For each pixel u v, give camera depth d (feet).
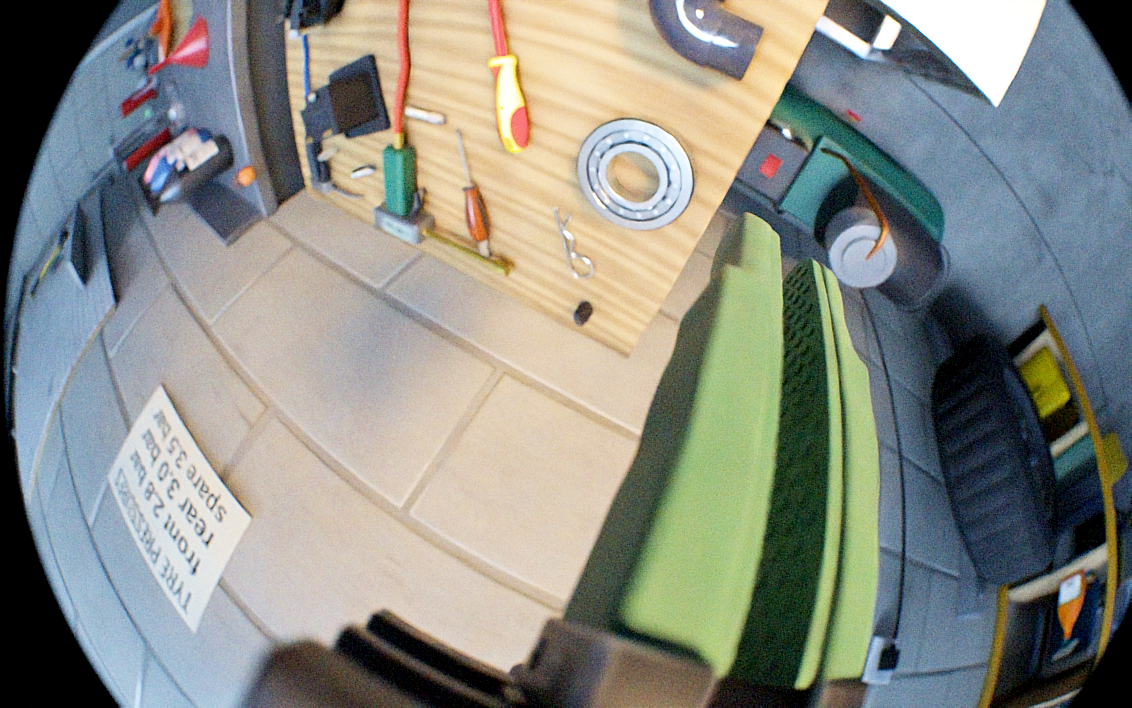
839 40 1.562
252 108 1.052
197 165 1.024
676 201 1.043
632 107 0.887
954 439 1.539
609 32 0.735
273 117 1.245
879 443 1.875
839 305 0.246
